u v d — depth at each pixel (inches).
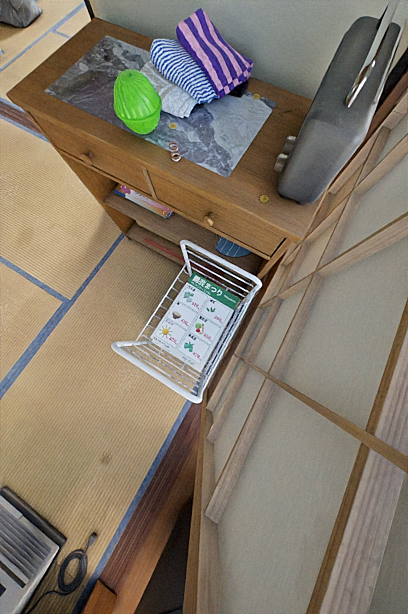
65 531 35.22
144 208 36.02
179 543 27.92
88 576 33.67
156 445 38.56
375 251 10.05
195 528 10.54
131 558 34.25
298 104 19.72
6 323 44.73
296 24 17.01
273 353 16.63
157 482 37.13
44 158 56.82
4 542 30.65
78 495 36.56
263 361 18.00
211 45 17.69
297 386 10.54
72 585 33.21
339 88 10.92
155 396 40.79
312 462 7.05
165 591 22.44
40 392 41.04
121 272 47.80
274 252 21.10
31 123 60.45
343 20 15.63
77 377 41.77
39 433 39.14
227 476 11.40
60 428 39.35
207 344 28.84
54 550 33.18
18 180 54.86
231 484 11.30
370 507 4.30
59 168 55.89
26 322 44.77
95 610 30.28
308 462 7.21
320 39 17.04
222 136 18.64
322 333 10.96
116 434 39.06
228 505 10.80
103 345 43.43
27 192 53.83
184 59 17.73
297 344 13.21
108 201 36.43
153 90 16.06
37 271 47.93
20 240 50.09
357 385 6.96
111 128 18.97
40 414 40.00
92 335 43.99
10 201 53.10
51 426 39.45
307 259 22.16
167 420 39.66
